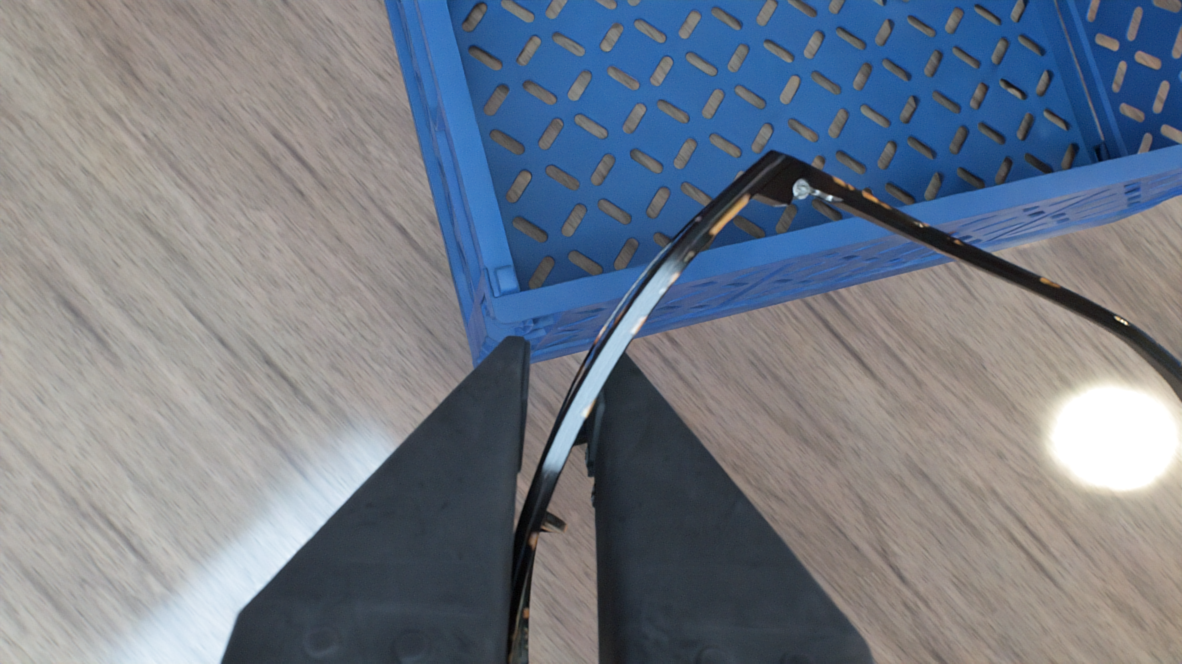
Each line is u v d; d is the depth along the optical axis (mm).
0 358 342
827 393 401
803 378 400
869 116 429
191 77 373
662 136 398
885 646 386
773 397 396
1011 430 415
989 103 432
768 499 388
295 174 374
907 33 431
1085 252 438
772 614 119
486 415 150
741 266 266
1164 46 388
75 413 344
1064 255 436
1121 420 426
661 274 157
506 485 137
